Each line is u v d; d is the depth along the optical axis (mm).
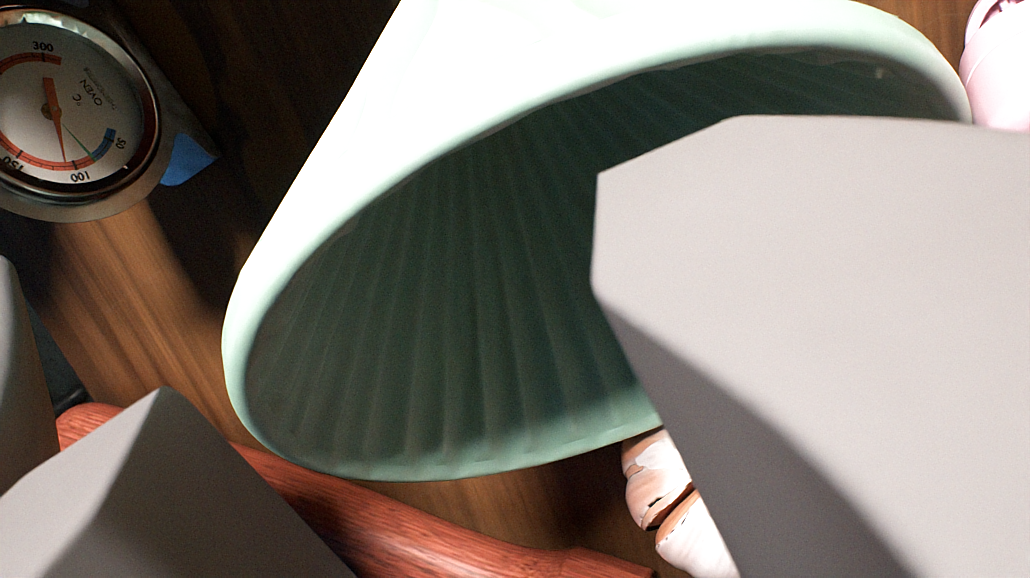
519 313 171
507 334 170
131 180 207
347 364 139
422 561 256
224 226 250
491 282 170
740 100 139
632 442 184
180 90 225
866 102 113
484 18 97
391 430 151
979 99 105
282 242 86
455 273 165
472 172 169
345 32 194
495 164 171
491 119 77
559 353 172
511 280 171
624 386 174
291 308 103
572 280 173
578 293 173
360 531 264
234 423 308
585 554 247
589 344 173
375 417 148
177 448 64
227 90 218
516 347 170
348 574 86
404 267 155
